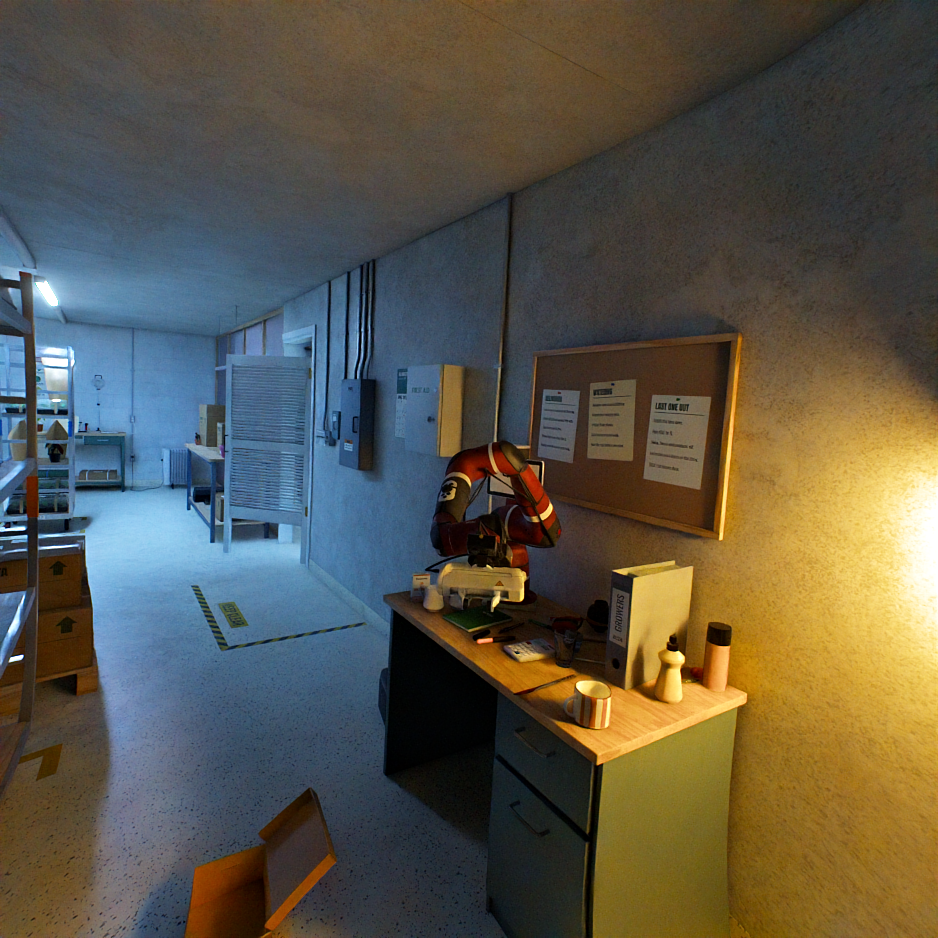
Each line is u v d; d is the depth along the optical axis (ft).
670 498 5.865
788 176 4.893
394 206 8.972
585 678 5.307
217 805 6.767
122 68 5.720
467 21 4.598
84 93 6.281
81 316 24.877
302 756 7.777
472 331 9.064
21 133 7.495
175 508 24.009
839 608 4.558
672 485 5.844
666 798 4.742
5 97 6.760
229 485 17.197
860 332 4.428
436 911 5.526
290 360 16.253
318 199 8.850
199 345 30.026
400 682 7.428
